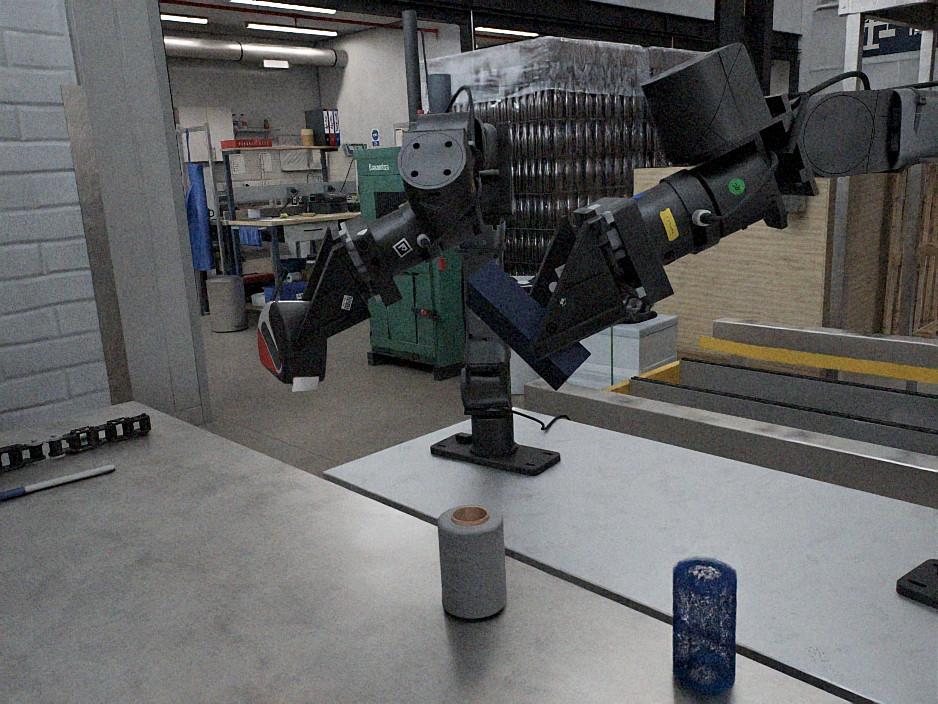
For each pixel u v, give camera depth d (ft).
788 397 11.668
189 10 33.819
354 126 42.286
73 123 6.241
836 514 3.049
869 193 14.653
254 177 41.740
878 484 7.148
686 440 8.473
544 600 2.317
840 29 56.024
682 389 11.263
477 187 2.408
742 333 12.904
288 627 2.249
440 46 36.722
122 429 4.115
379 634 2.191
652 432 8.764
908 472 6.948
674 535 2.940
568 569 2.733
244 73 40.661
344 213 23.654
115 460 3.665
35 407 6.307
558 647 2.093
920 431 9.189
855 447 7.380
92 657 2.163
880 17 12.605
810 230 13.736
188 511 3.063
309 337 2.415
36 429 4.192
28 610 2.419
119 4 12.204
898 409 10.629
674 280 15.792
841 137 1.872
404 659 2.075
